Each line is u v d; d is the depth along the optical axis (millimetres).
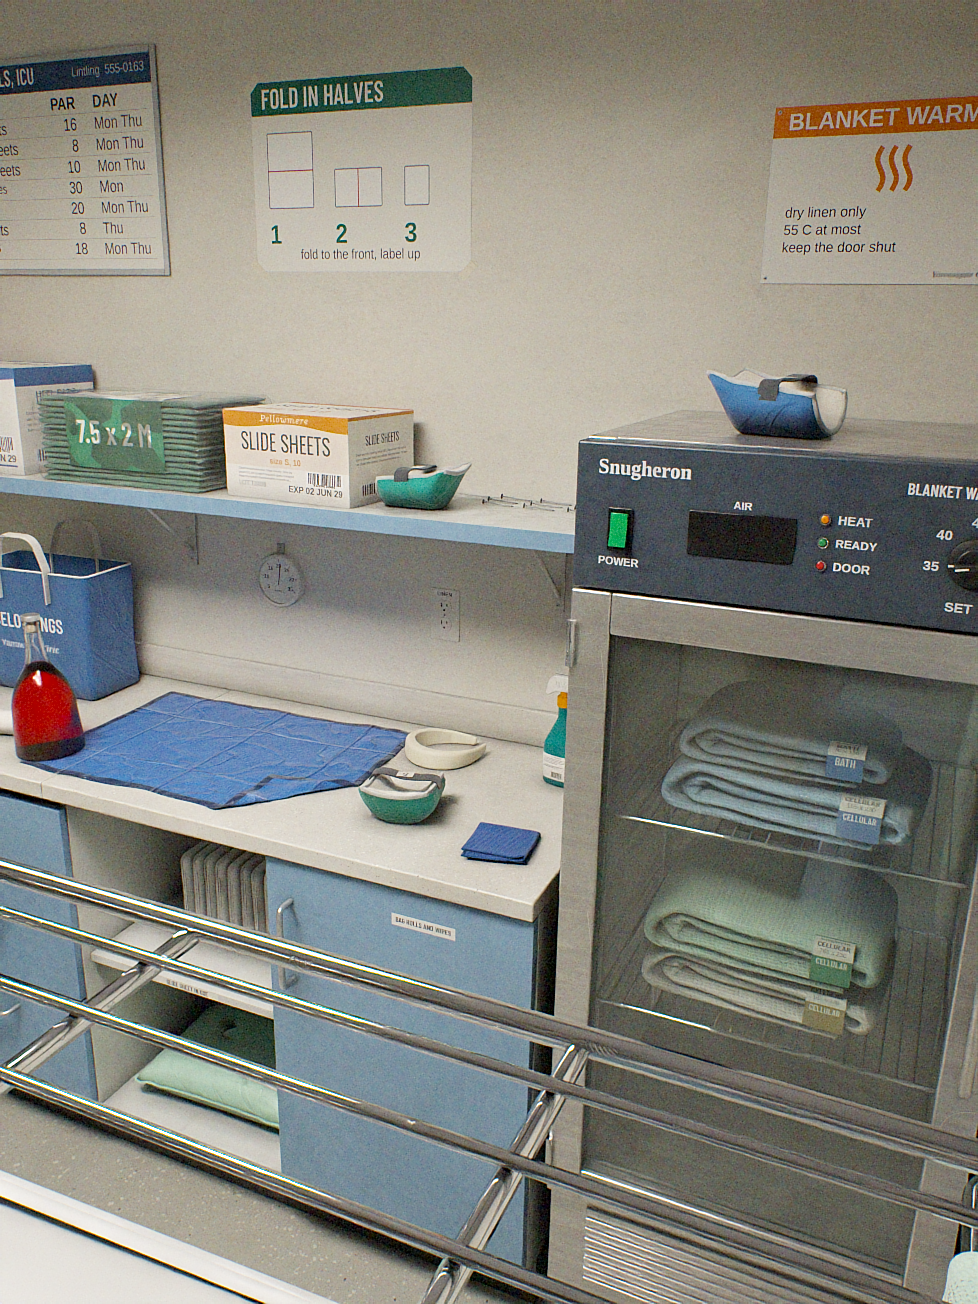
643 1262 1831
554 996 1850
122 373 2495
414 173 2074
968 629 1324
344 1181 2036
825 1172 208
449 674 2349
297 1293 139
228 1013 2481
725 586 1436
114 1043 2332
